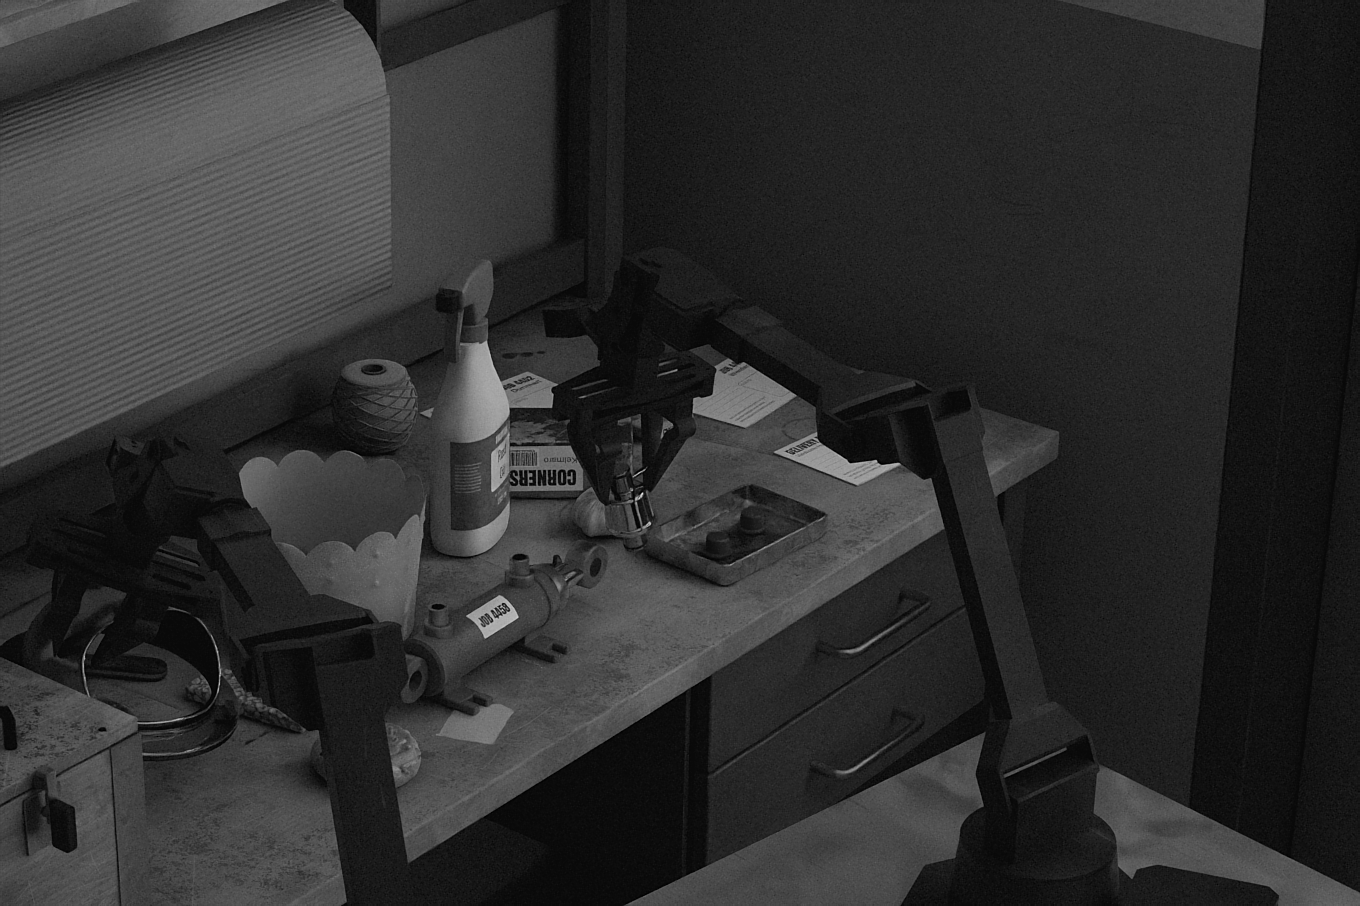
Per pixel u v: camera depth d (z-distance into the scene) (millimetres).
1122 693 3634
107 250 2829
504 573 3155
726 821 3204
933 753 3820
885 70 3546
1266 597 3494
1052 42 3413
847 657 3234
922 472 2683
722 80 3678
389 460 3069
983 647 2694
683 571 3167
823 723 3300
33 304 2776
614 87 3746
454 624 2934
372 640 2302
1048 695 3695
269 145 2955
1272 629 3530
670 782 3174
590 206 3690
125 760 2534
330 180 3034
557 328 3011
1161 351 3459
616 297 2922
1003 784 2674
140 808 2563
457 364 3123
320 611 2386
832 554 3205
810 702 3268
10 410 2789
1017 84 3455
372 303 3514
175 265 2902
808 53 3598
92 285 2826
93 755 2508
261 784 2808
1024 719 2692
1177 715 3600
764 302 3747
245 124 2929
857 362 3698
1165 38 3333
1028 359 3562
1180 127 3357
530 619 2994
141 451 2594
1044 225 3493
